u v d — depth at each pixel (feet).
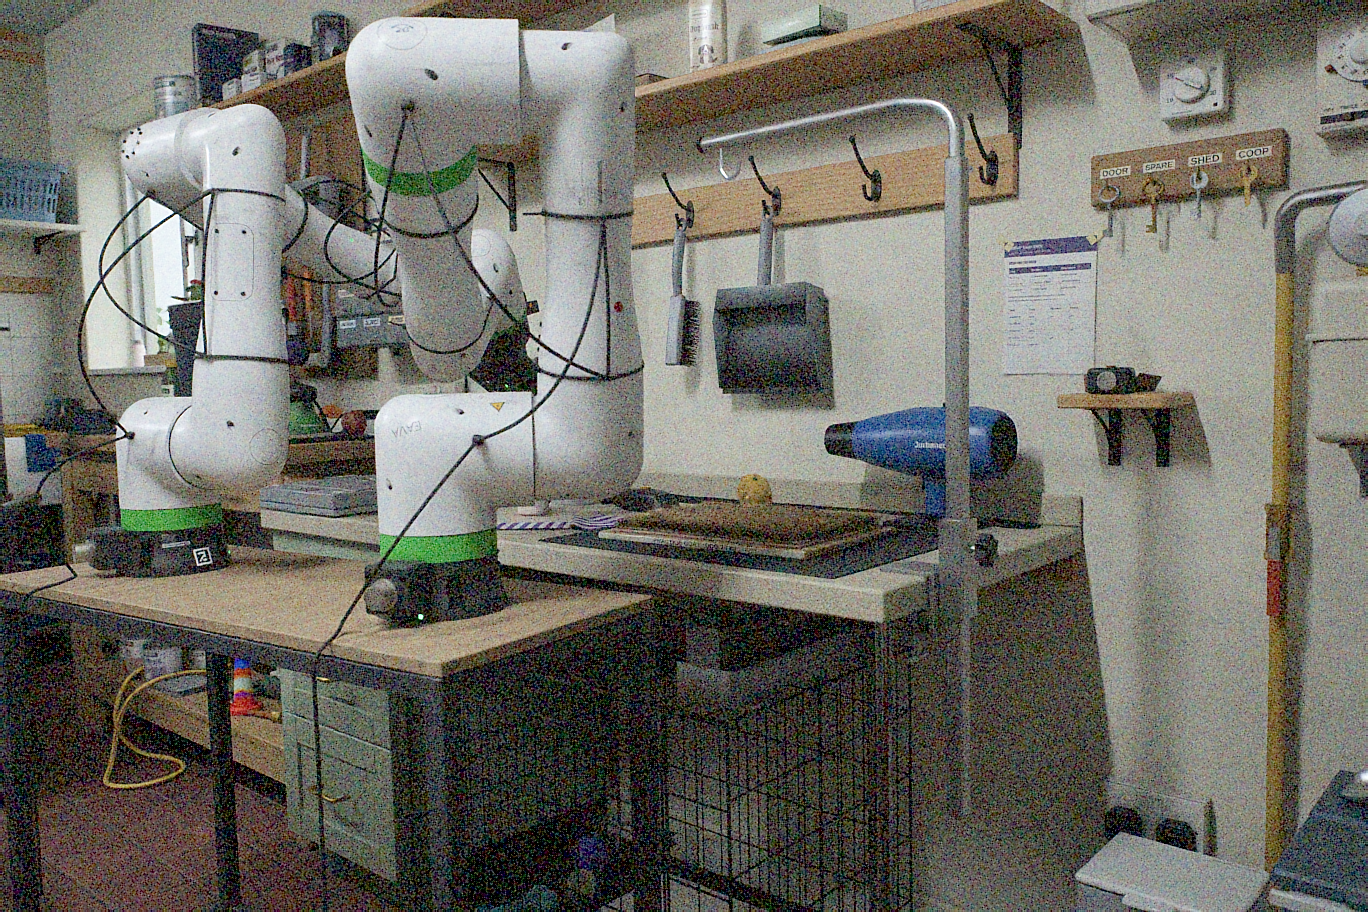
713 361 7.021
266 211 4.708
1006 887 5.914
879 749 4.210
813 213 6.349
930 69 5.861
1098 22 4.812
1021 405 5.656
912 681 6.210
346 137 9.496
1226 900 4.417
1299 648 4.869
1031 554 5.020
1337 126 4.511
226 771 6.033
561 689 7.450
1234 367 4.965
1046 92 5.449
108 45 12.841
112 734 10.471
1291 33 4.721
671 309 6.907
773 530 4.774
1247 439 4.952
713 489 7.032
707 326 7.033
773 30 5.886
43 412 14.285
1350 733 4.761
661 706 5.020
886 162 6.006
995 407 5.752
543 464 3.977
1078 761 5.588
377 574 3.822
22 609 4.669
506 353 5.334
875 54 5.557
